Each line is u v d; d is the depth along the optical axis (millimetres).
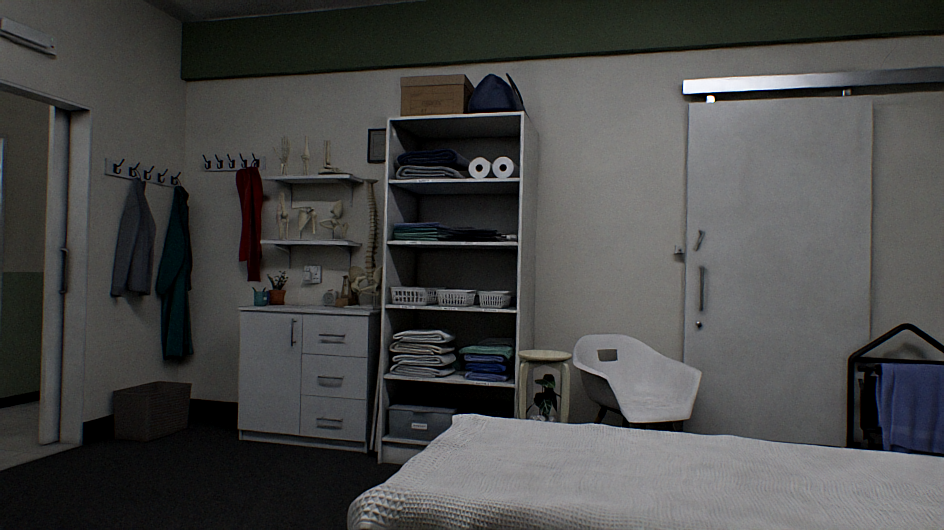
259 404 3806
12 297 4616
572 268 3758
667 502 1055
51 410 3665
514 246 3406
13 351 4632
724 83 3474
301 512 2737
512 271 3810
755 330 3427
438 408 3477
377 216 3919
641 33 3620
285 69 4206
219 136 4402
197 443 3760
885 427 3061
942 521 993
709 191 3502
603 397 3094
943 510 1040
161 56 4235
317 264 4188
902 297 3315
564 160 3783
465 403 3756
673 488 1128
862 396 3129
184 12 4256
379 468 3369
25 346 4723
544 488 1111
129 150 3982
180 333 4244
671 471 1225
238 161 4340
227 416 4305
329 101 4190
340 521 2650
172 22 4330
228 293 4358
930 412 3004
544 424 1575
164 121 4274
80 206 3697
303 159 4084
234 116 4374
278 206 4099
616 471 1215
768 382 3405
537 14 3778
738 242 3458
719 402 3466
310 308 3805
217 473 3225
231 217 4364
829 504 1063
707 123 3512
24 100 4677
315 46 4153
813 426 3345
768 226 3421
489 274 3846
